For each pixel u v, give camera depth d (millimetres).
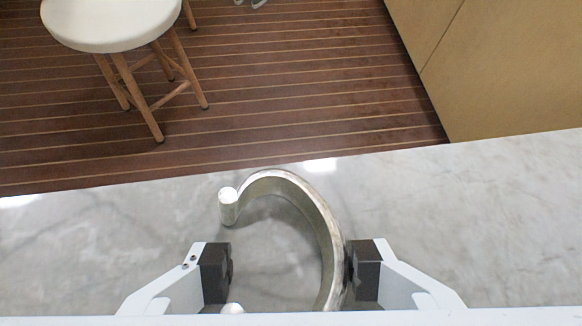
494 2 756
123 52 1228
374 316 73
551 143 172
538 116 672
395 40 1335
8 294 123
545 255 140
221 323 71
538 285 134
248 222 142
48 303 122
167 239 136
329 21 1378
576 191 157
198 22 1336
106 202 143
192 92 1143
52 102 1093
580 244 144
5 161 972
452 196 153
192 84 980
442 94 1000
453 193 154
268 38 1305
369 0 1467
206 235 138
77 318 74
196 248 116
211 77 1183
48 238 134
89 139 1025
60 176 956
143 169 980
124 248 134
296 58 1254
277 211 145
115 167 979
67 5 677
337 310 110
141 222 140
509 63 732
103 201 144
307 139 1064
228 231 139
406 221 145
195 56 1235
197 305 108
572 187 158
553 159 166
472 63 852
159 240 136
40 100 1095
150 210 143
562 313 72
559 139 173
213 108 1111
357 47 1303
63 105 1088
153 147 1021
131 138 1034
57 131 1035
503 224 147
